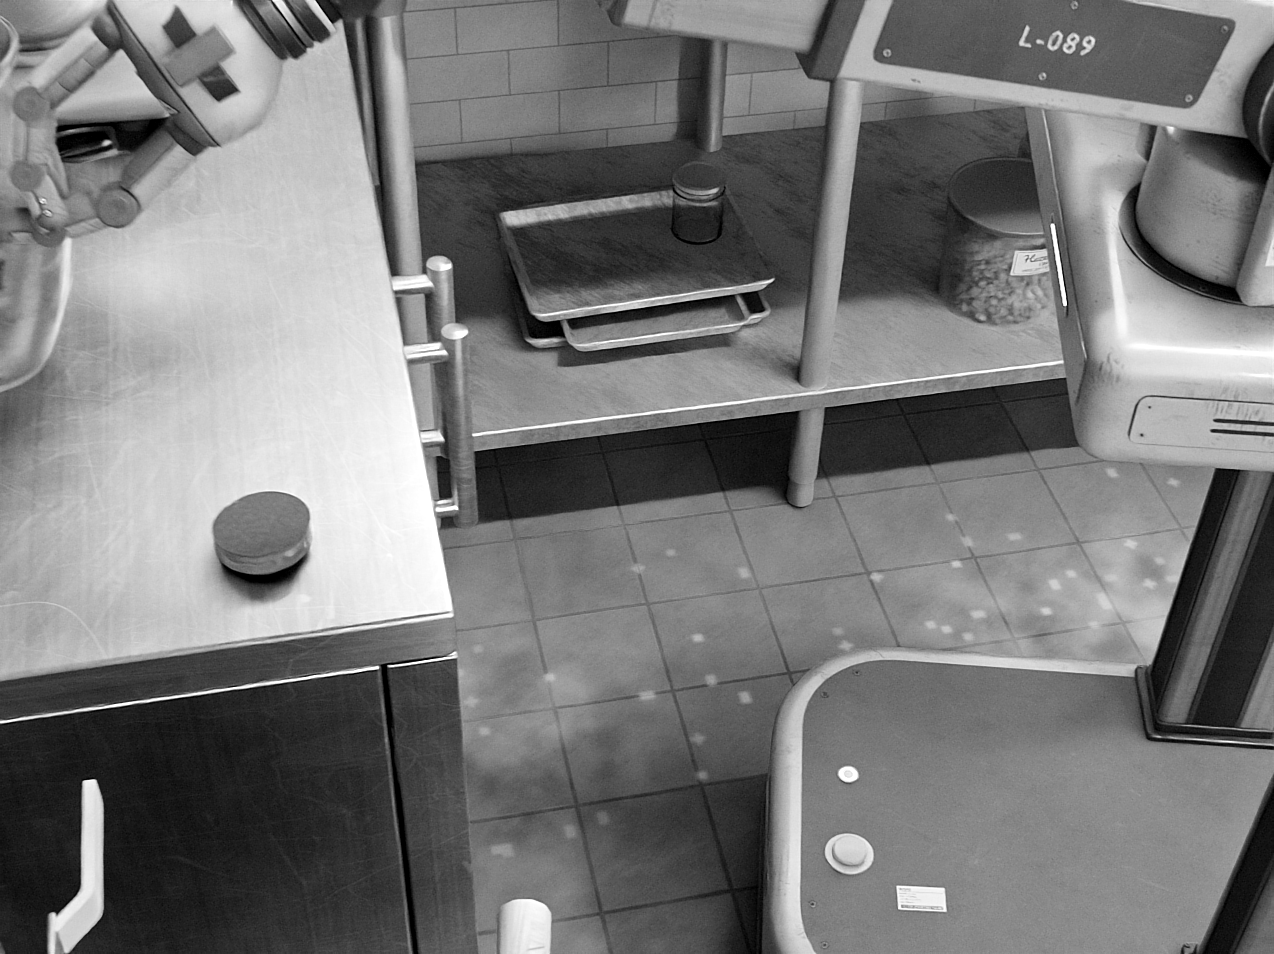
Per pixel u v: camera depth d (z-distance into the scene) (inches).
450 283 61.78
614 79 108.24
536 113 108.70
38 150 33.73
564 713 88.19
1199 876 69.63
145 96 59.54
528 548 96.46
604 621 92.71
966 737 74.42
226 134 34.39
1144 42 37.43
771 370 94.25
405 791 49.36
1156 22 37.15
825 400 93.53
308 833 49.52
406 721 47.39
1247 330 41.00
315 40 34.40
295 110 61.81
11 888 48.43
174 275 54.79
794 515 98.77
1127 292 41.96
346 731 46.98
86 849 38.48
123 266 55.07
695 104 110.63
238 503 46.54
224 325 53.06
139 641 43.93
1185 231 41.78
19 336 48.61
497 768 85.64
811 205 105.47
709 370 94.14
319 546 46.45
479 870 81.40
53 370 51.38
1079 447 103.40
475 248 101.62
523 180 106.74
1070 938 67.47
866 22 35.94
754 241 97.63
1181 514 99.49
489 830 83.01
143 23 33.11
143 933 51.01
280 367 51.70
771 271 95.66
